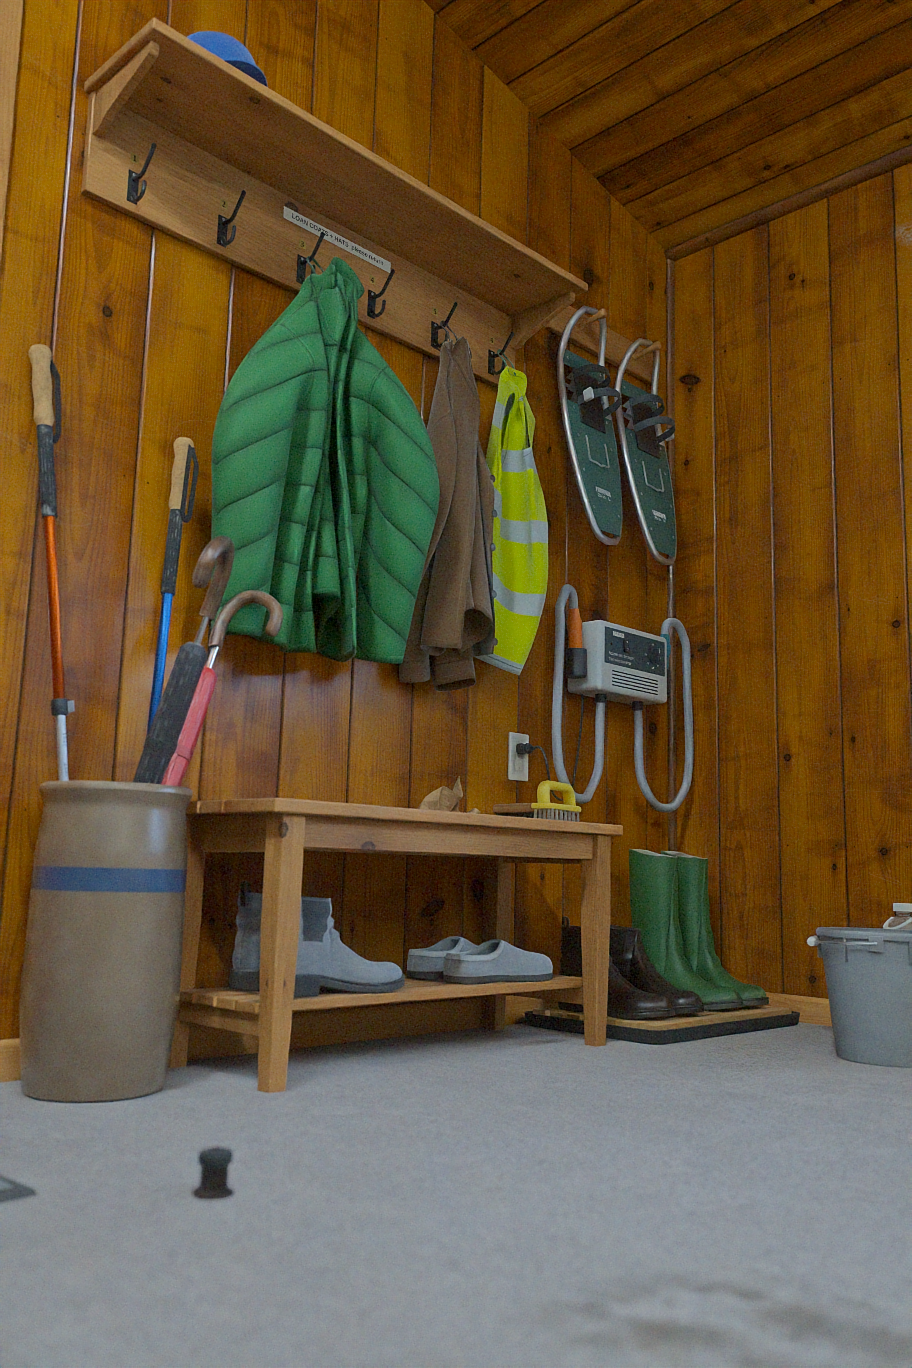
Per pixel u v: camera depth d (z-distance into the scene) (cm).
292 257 239.9
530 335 285.4
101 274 209.6
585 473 292.6
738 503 320.3
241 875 218.1
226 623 204.5
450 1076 195.7
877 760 282.1
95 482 204.5
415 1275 99.7
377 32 268.4
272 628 202.4
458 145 284.5
